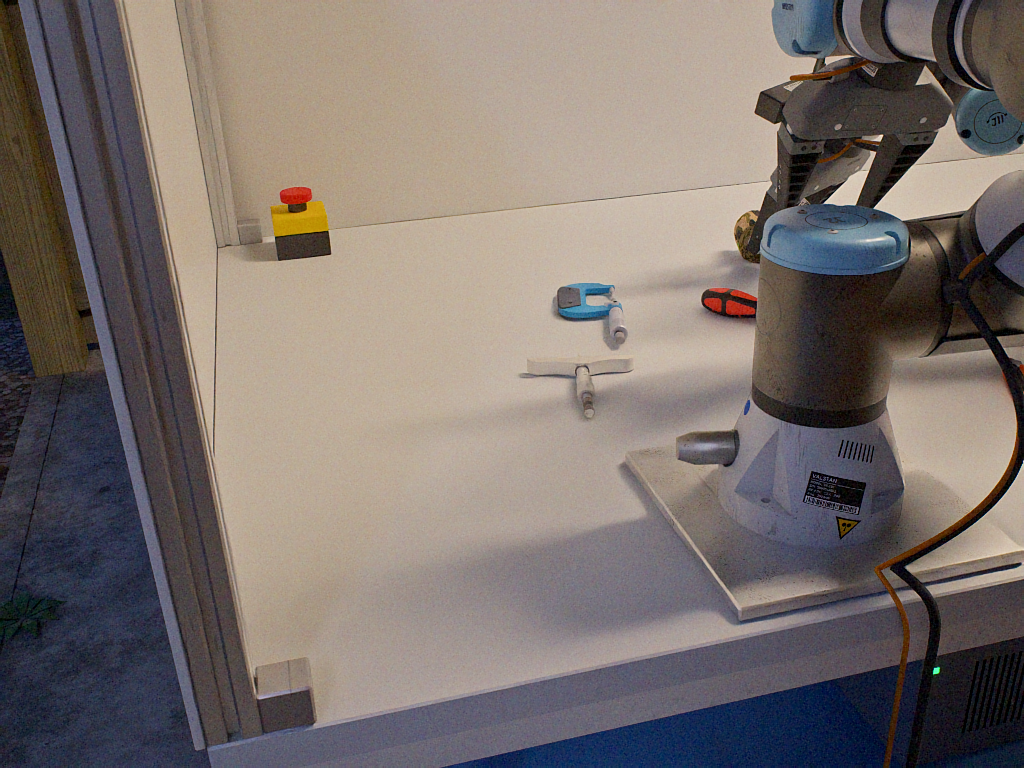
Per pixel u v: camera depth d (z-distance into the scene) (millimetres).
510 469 802
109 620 1956
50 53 391
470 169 1417
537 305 1116
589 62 1396
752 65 1457
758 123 1497
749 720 1352
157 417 465
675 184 1505
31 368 3047
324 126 1343
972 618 660
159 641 1894
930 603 613
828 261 610
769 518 681
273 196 1365
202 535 494
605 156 1459
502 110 1394
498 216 1428
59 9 385
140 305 447
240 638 525
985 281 629
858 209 662
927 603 615
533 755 1312
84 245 424
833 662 659
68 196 414
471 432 860
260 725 553
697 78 1445
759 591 636
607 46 1393
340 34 1301
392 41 1320
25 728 1706
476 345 1024
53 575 2095
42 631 1934
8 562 2143
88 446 2591
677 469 772
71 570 2108
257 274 1245
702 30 1417
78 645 1893
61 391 2894
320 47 1301
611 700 623
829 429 657
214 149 1299
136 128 410
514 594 660
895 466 687
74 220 419
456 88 1366
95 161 411
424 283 1193
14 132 2698
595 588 662
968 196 1427
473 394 925
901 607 609
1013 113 463
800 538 676
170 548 493
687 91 1449
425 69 1345
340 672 600
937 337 645
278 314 1122
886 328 631
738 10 1418
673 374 946
